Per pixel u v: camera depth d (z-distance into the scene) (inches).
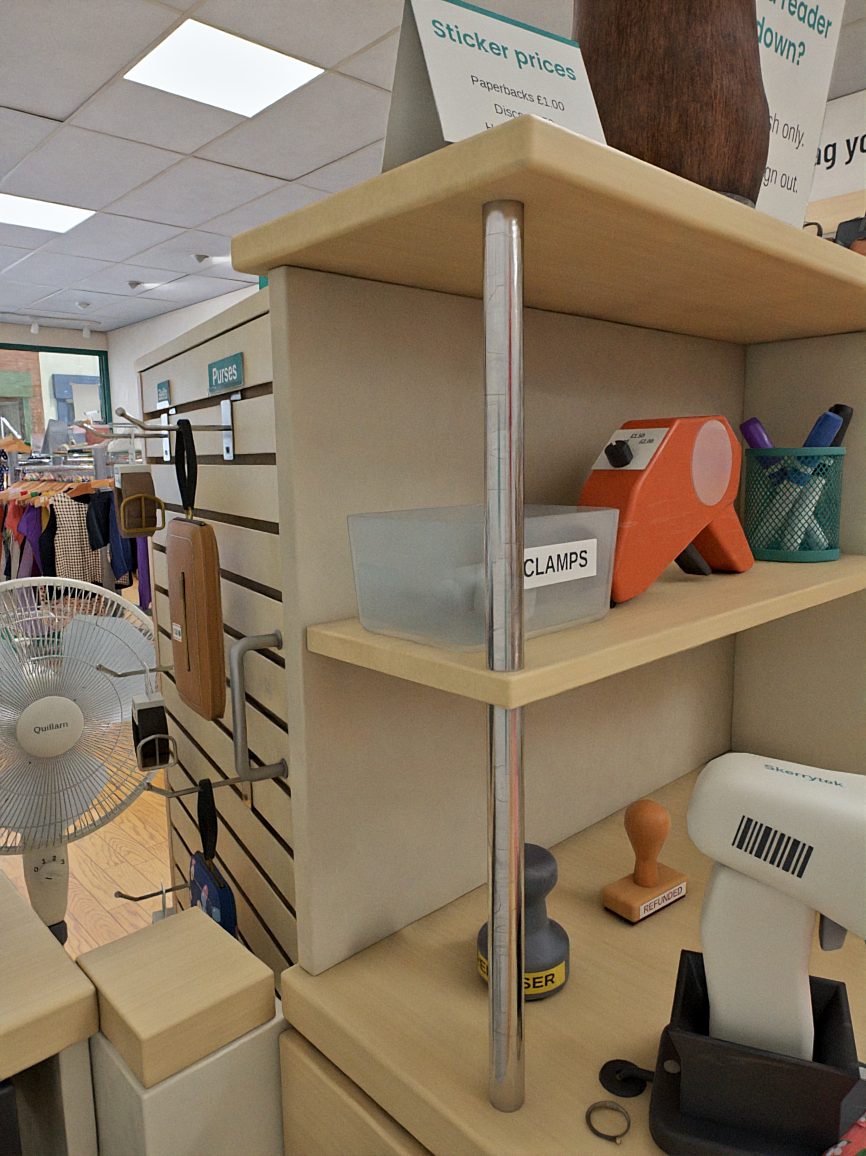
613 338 25.14
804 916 13.57
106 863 97.28
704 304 22.42
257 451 25.74
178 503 35.42
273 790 27.38
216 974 19.44
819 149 139.11
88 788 50.56
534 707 24.13
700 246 16.06
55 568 159.57
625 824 21.78
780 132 26.68
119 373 365.56
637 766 28.48
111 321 343.10
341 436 18.33
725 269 18.13
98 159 158.35
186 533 26.92
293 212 15.71
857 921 12.57
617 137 17.98
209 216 196.79
